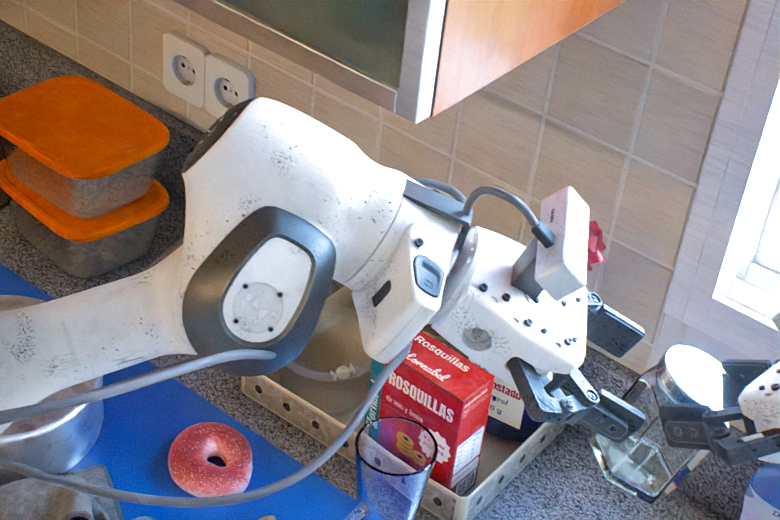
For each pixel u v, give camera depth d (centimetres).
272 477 148.3
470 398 138.5
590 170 144.3
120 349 103.0
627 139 139.8
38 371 99.9
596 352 153.9
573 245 96.3
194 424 153.4
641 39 134.0
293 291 93.1
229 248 92.9
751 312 139.8
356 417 93.1
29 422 140.5
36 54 193.1
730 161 133.1
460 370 140.8
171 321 101.7
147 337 103.8
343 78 109.7
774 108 132.7
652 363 150.2
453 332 98.7
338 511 145.5
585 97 140.9
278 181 93.8
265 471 148.9
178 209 184.3
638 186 141.4
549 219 99.1
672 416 101.4
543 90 143.8
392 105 107.6
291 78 166.6
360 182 95.8
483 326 97.7
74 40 189.9
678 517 149.8
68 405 81.6
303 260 93.3
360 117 162.0
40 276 171.1
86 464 147.5
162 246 177.9
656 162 138.8
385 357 95.5
